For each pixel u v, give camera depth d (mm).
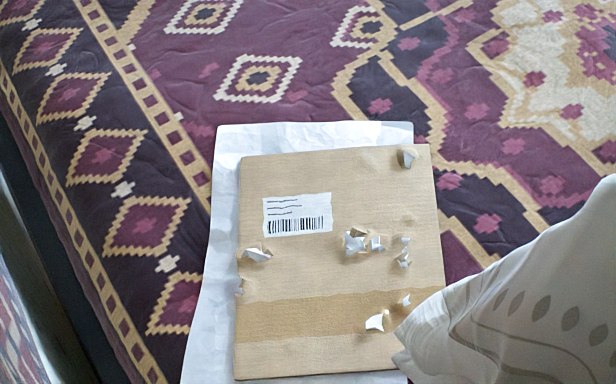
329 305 880
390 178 965
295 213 953
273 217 954
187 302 919
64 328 1407
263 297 899
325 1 1156
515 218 921
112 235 970
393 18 1127
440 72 1065
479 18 1113
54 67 1122
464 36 1097
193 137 1028
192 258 945
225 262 937
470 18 1114
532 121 1004
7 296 765
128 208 986
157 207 984
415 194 949
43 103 1091
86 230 995
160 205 984
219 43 1119
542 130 995
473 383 700
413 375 745
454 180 960
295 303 888
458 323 671
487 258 897
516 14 1106
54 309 1409
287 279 908
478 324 631
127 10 1183
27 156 1130
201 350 878
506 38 1087
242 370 849
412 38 1104
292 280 906
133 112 1058
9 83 1166
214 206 975
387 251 907
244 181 984
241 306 897
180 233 963
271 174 985
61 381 961
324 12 1142
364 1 1152
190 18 1156
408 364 747
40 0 1216
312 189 968
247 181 984
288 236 940
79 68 1116
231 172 997
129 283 943
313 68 1081
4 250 1091
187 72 1092
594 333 543
